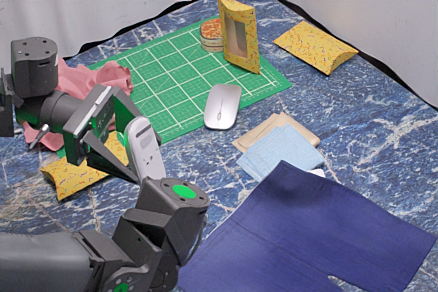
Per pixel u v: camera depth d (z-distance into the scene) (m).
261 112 1.269
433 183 1.105
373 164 1.149
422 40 1.185
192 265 1.033
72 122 0.924
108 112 0.975
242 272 1.015
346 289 0.978
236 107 1.256
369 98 1.270
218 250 1.049
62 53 1.452
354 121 1.229
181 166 1.190
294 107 1.271
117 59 1.428
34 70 0.911
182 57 1.410
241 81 1.336
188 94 1.323
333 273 0.997
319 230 1.058
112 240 0.726
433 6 1.118
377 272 0.988
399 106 1.247
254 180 1.150
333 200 1.083
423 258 0.997
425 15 1.147
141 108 1.306
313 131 1.221
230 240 1.060
